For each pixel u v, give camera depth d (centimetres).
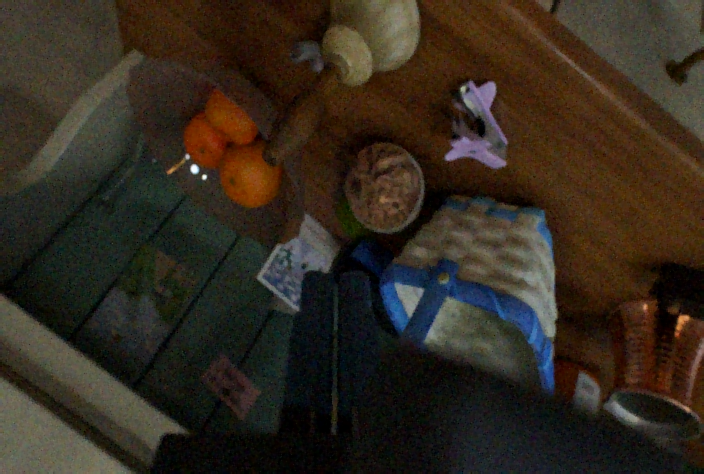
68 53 71.4
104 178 62.5
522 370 46.5
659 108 31.7
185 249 63.3
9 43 68.8
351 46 31.8
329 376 12.3
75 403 33.2
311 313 13.7
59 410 32.8
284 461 9.0
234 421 57.6
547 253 37.3
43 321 54.5
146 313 58.5
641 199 35.0
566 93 32.2
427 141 42.1
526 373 46.1
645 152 32.2
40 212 53.0
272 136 27.9
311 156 53.1
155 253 61.6
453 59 34.9
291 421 10.4
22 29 70.3
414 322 34.1
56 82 69.1
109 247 60.0
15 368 32.8
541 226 38.1
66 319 55.4
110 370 55.0
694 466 57.4
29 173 49.3
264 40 43.8
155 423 34.5
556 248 43.2
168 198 65.0
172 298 60.2
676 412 41.0
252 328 62.5
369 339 12.8
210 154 52.5
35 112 66.4
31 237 54.1
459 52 34.2
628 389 38.8
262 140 51.6
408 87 38.9
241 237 66.6
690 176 31.8
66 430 30.9
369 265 60.4
